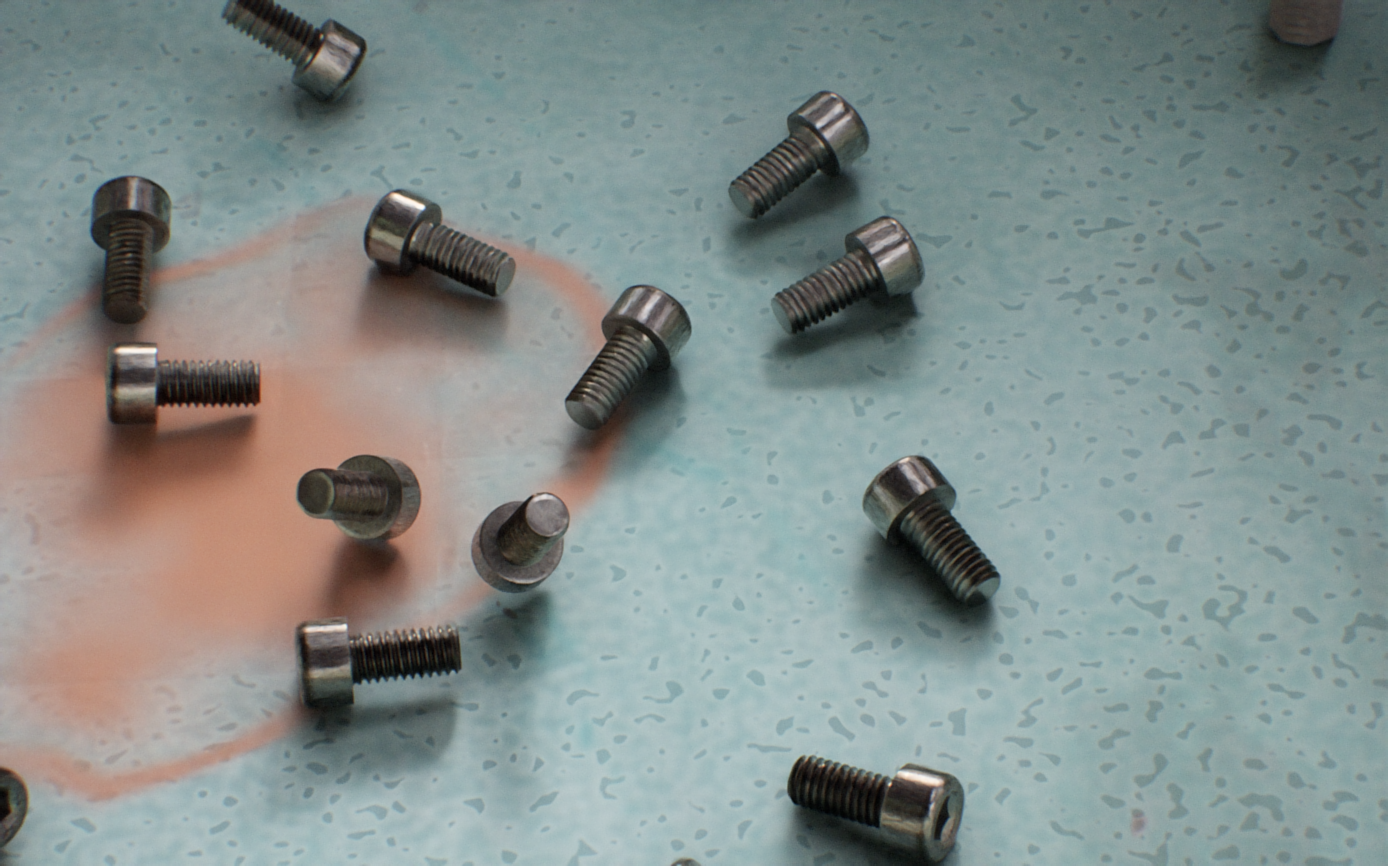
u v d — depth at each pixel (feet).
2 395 1.623
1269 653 1.497
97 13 1.789
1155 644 1.503
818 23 1.763
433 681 1.506
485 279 1.635
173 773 1.476
